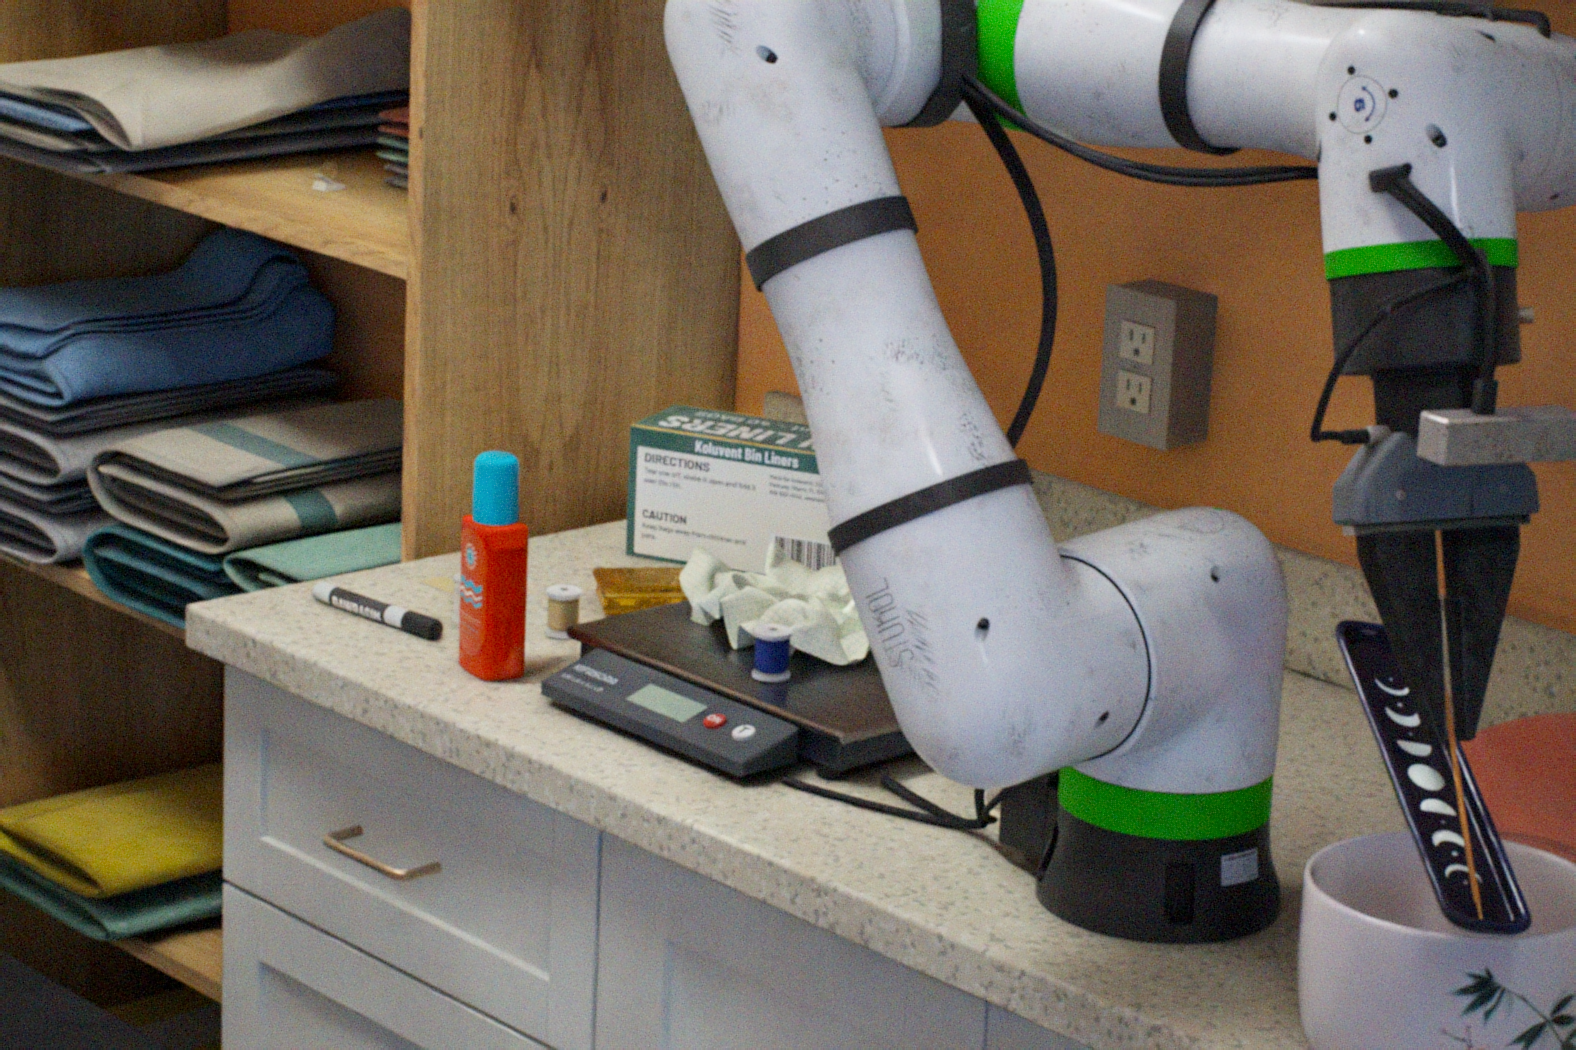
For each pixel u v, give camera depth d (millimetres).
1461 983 2101
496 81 3195
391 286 3810
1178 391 3016
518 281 3259
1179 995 2365
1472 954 2097
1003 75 2412
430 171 3170
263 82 3503
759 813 2639
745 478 3155
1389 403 2120
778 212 2321
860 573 2312
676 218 3362
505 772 2760
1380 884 2254
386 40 3602
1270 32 2309
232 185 3454
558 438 3328
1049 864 2497
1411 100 2087
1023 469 2324
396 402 3717
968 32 2412
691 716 2748
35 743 3990
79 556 3667
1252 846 2464
